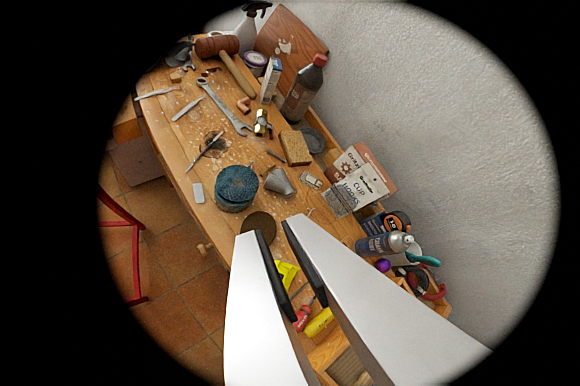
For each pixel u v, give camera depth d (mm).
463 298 623
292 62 612
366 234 579
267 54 651
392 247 428
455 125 424
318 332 395
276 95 673
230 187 369
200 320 948
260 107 565
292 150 527
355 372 411
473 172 445
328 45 540
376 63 477
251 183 386
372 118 567
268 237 430
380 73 485
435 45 368
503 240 457
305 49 571
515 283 472
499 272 495
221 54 522
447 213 541
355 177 491
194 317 941
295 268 430
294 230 64
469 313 633
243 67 590
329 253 53
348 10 441
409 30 382
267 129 548
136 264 803
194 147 435
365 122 589
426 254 656
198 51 496
